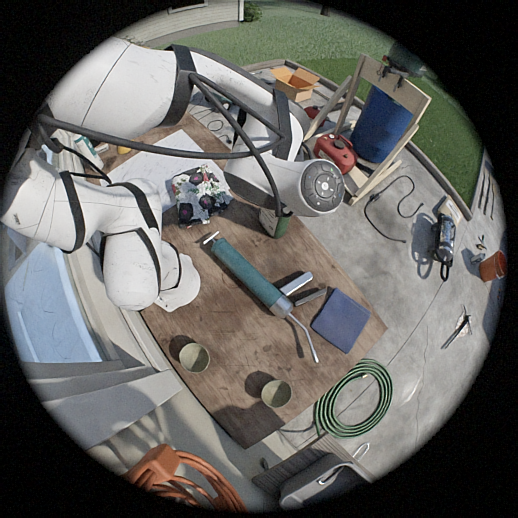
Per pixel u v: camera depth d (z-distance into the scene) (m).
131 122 0.162
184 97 0.179
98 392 0.217
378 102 1.439
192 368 0.587
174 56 0.154
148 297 0.340
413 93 1.072
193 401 0.549
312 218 1.782
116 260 0.317
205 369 0.612
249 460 0.481
